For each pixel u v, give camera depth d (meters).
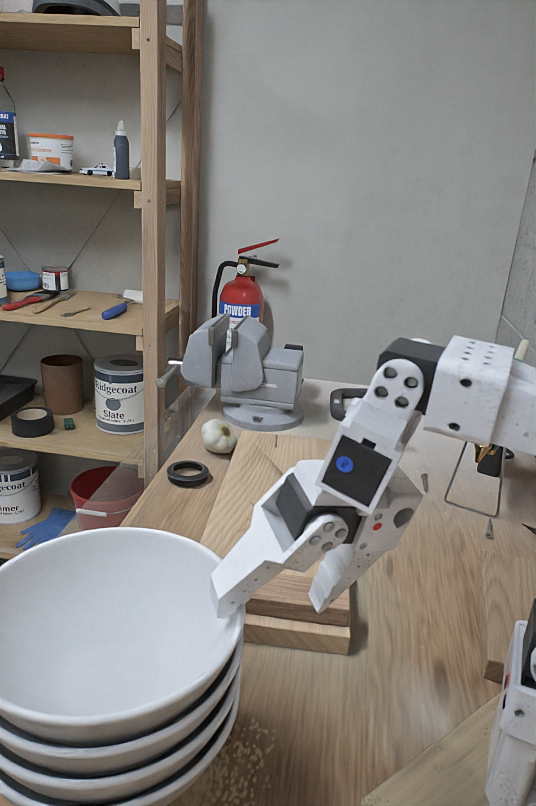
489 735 0.389
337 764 0.382
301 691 0.434
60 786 0.272
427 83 1.511
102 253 1.808
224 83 1.589
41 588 0.367
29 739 0.307
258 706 0.419
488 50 1.465
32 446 1.648
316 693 0.433
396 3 1.463
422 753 0.374
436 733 0.408
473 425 0.253
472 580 0.567
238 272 1.640
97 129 1.685
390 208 1.628
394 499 0.304
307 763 0.381
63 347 1.940
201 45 1.541
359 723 0.412
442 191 1.592
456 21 1.455
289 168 1.636
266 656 0.462
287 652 0.468
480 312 1.683
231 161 1.655
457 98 1.511
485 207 1.588
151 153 1.324
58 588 0.374
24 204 1.796
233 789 0.362
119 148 1.393
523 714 0.288
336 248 1.688
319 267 1.715
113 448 1.656
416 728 0.411
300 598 0.473
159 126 1.317
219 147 1.647
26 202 1.793
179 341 1.785
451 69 1.492
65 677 0.345
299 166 1.630
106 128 1.680
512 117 1.505
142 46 1.252
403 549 0.606
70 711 0.323
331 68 1.535
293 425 0.866
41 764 0.278
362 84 1.536
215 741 0.330
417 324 1.724
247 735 0.397
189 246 1.681
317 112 1.576
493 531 0.648
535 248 1.433
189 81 1.533
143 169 1.339
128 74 1.621
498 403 0.246
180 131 1.650
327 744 0.395
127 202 1.742
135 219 1.756
